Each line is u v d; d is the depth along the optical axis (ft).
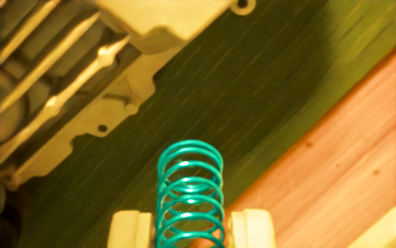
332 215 1.315
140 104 1.135
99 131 1.168
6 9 1.019
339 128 1.201
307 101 1.157
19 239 1.357
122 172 1.255
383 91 1.156
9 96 1.037
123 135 1.206
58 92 1.048
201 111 1.174
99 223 1.326
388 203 1.294
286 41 1.096
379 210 1.305
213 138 1.207
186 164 0.704
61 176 1.264
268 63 1.119
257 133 1.199
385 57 1.119
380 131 1.202
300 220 1.324
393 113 1.180
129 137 1.210
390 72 1.135
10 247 1.208
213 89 1.150
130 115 1.182
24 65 1.051
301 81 1.137
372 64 1.116
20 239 1.357
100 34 1.039
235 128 1.194
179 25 0.928
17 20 1.029
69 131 1.169
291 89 1.146
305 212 1.312
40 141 1.161
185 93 1.154
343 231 1.338
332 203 1.298
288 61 1.116
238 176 1.254
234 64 1.122
